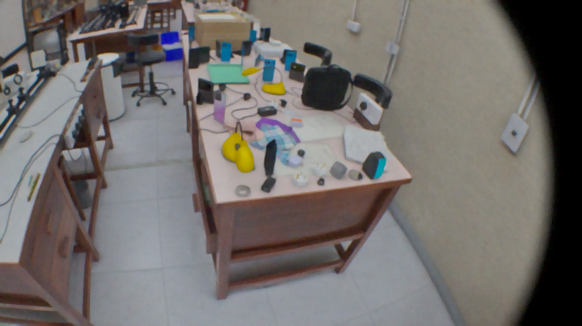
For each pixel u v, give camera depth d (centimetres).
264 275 169.0
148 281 157.4
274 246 132.0
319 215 123.1
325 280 168.2
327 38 279.1
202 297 154.2
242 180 101.2
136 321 137.0
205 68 178.6
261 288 162.0
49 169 98.9
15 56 236.4
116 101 273.0
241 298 156.1
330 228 133.9
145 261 167.5
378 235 198.0
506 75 92.6
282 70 188.0
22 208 79.7
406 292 160.5
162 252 174.1
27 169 94.0
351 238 140.9
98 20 293.9
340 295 160.2
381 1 181.9
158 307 145.8
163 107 309.0
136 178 221.4
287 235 127.9
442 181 159.4
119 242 175.1
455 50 126.8
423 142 174.6
